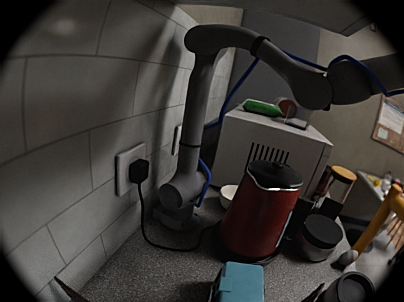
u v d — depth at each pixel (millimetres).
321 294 305
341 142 1799
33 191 161
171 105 462
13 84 105
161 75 370
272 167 396
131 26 228
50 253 189
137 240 426
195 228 506
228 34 307
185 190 445
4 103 102
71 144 210
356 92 228
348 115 1680
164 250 416
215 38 316
